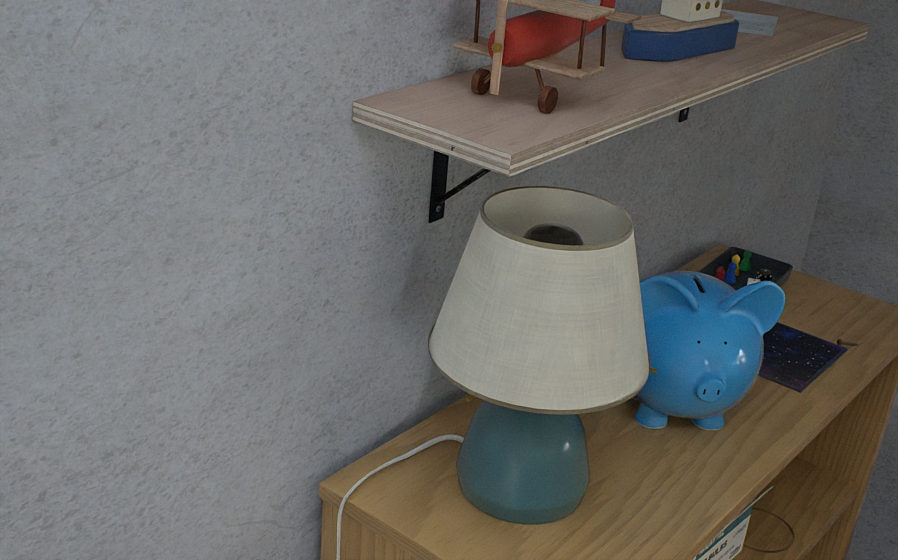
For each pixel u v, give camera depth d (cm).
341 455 105.2
